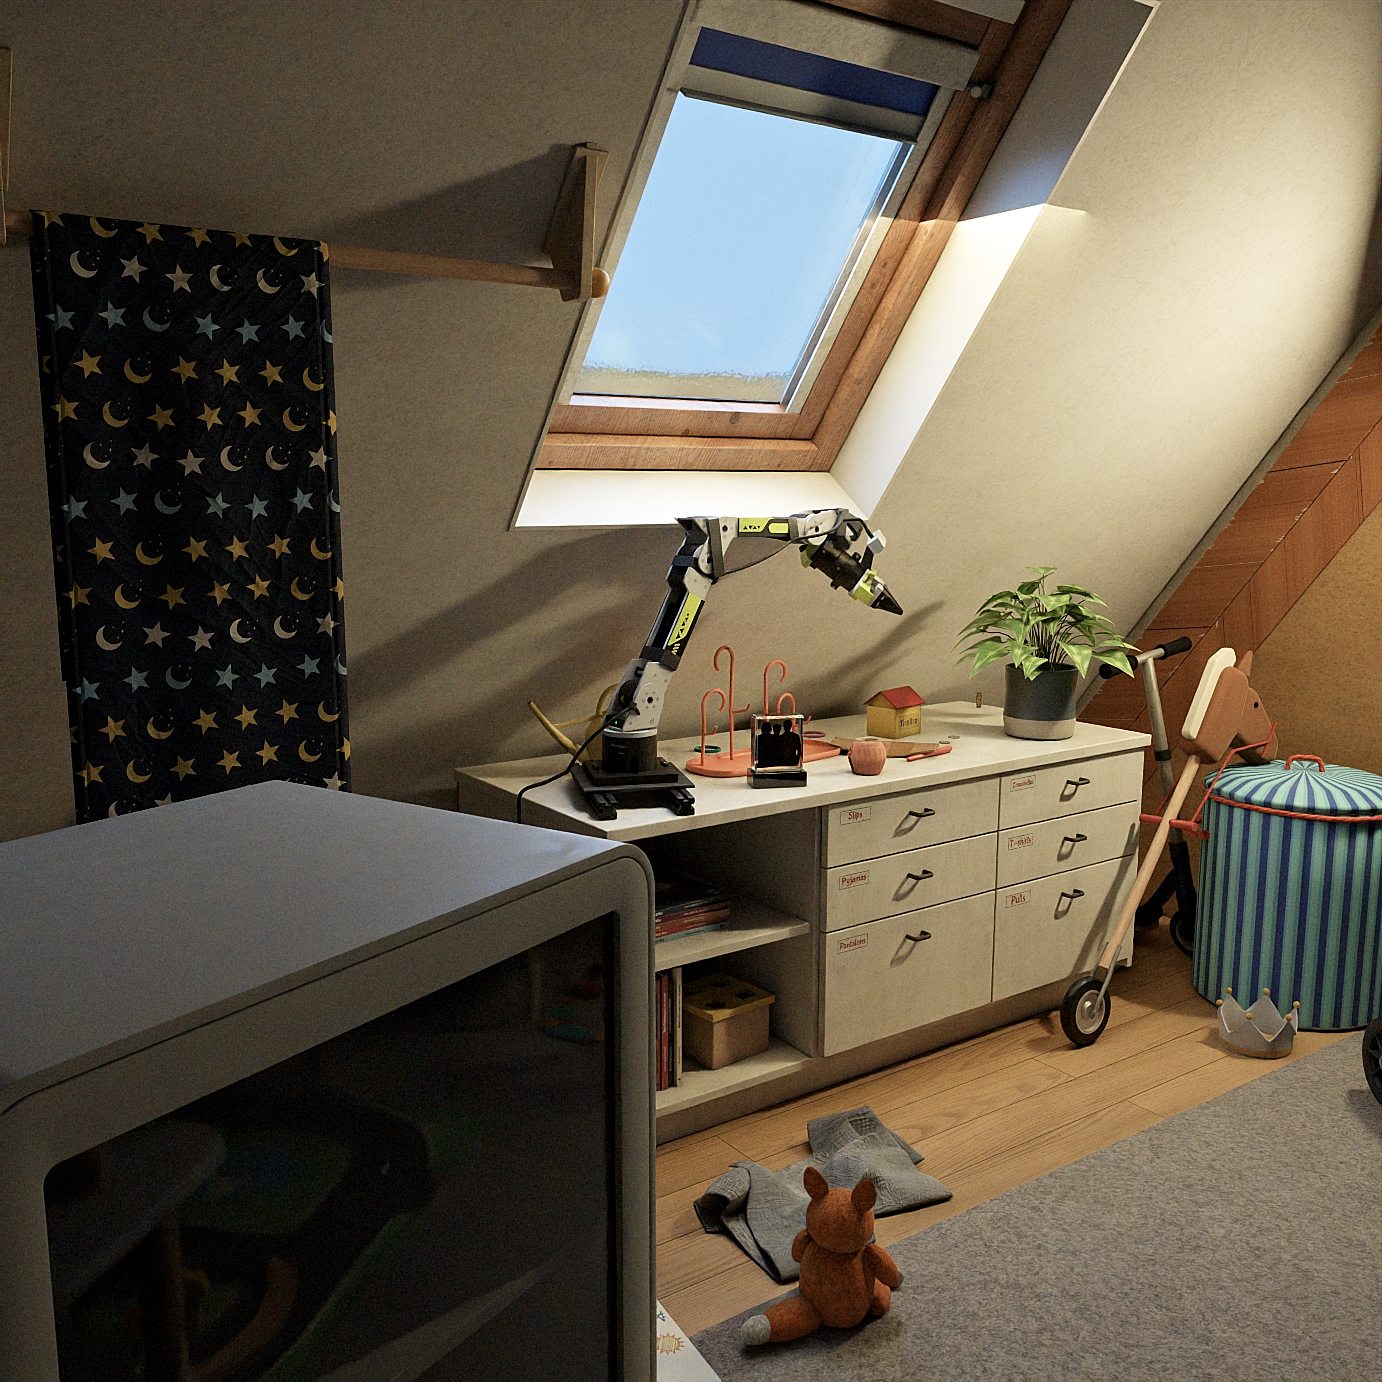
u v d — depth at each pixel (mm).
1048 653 2741
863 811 2354
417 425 1884
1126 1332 1760
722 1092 2274
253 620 1544
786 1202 2036
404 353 1784
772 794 2261
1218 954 2834
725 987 2439
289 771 1596
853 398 2520
